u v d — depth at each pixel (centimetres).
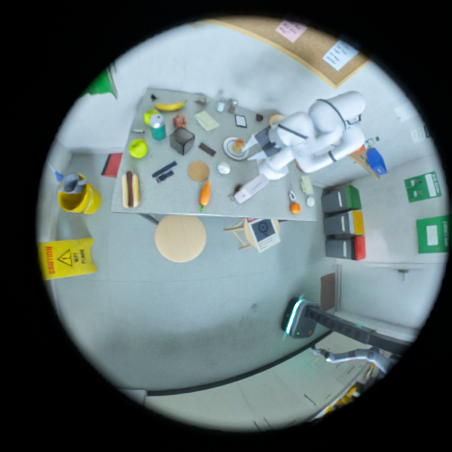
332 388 77.6
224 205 61.9
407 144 80.3
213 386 100.9
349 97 25.8
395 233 126.2
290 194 77.5
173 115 56.5
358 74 41.5
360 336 77.3
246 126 72.6
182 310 110.6
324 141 31.5
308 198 82.1
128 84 45.8
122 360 77.2
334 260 204.2
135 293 96.6
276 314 148.6
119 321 85.8
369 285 161.7
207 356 111.0
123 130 78.2
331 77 47.9
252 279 142.1
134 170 47.7
